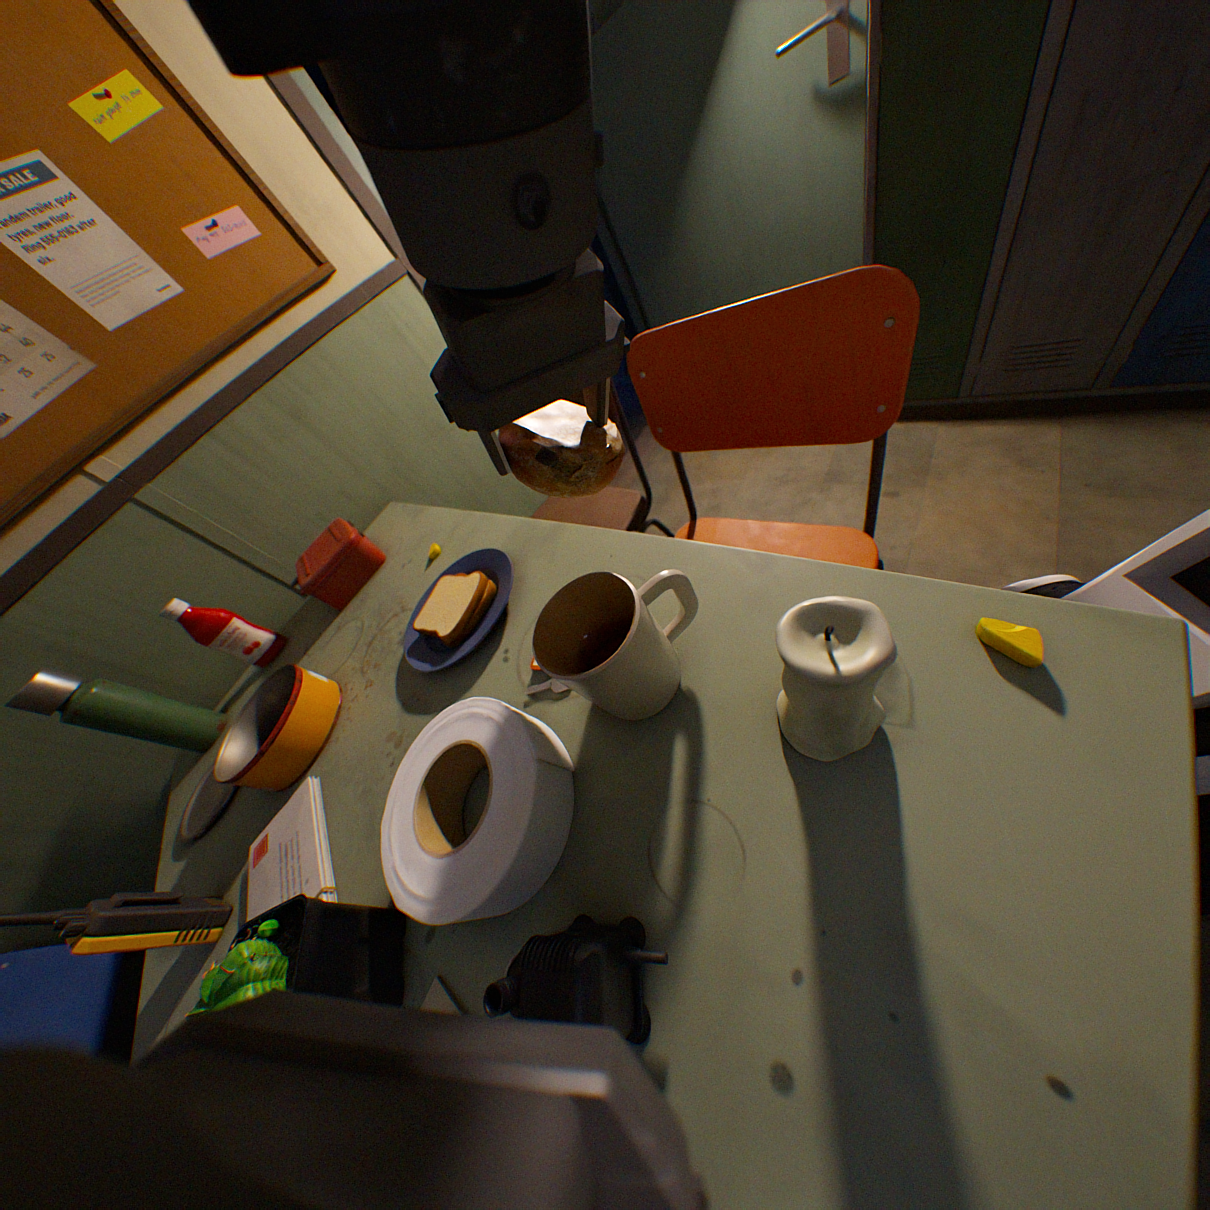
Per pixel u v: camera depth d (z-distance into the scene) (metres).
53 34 0.437
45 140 0.456
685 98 0.932
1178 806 0.134
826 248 1.073
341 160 0.714
